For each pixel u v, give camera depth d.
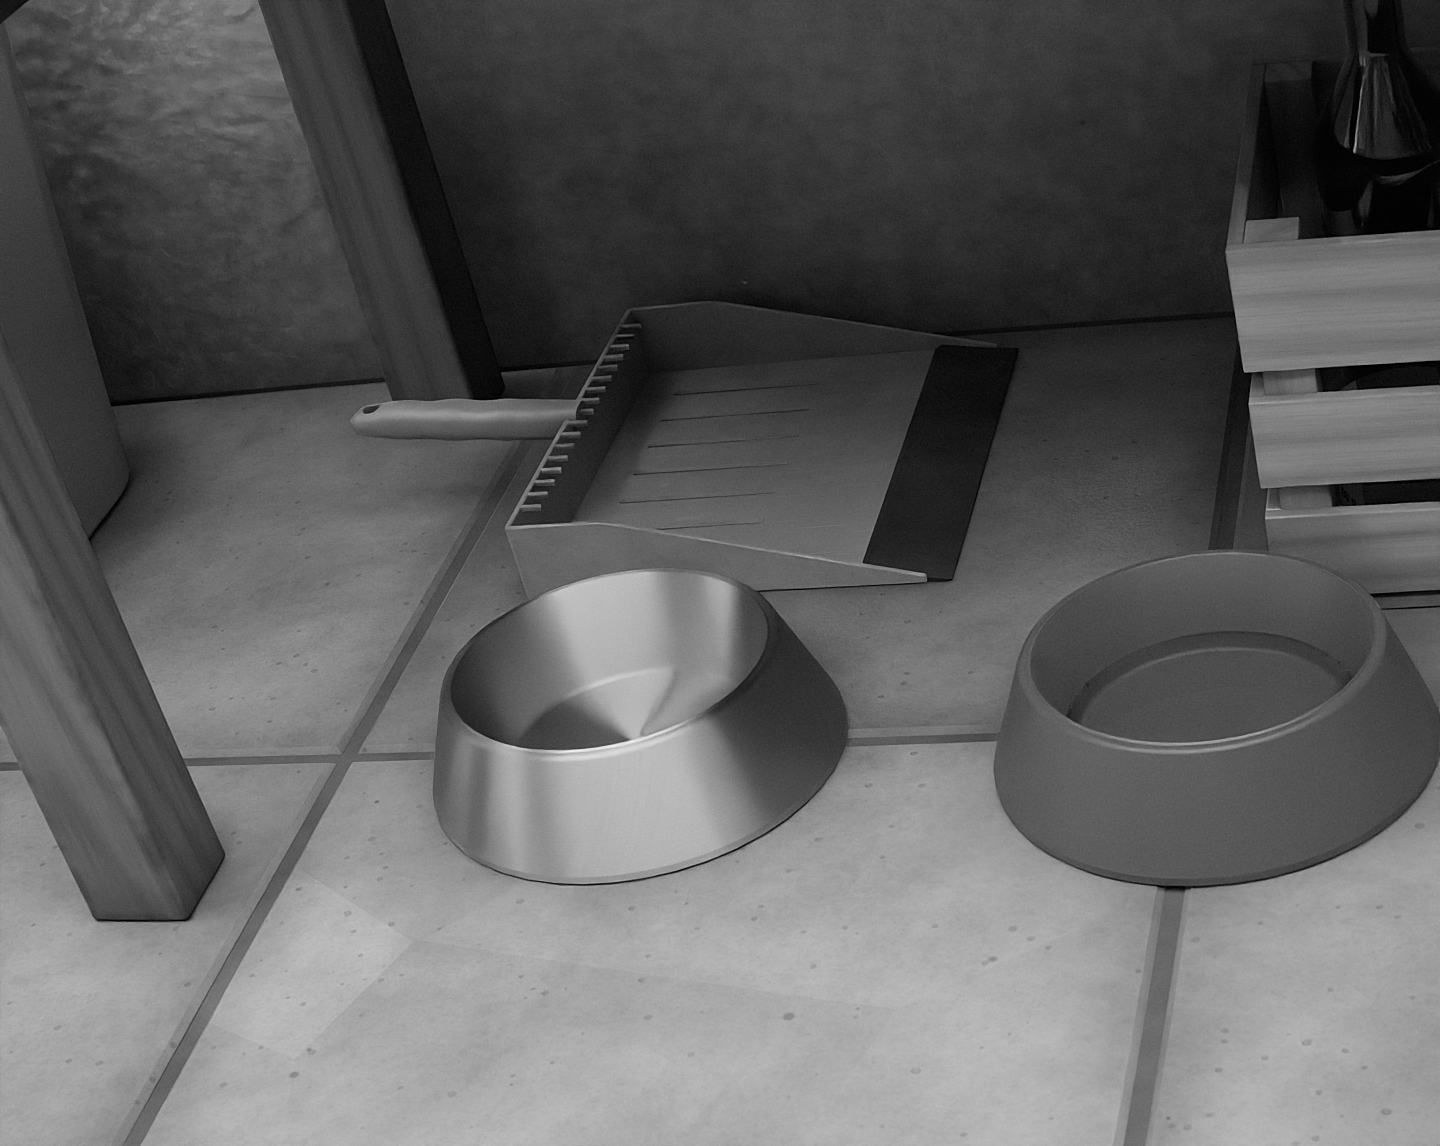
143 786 1.141
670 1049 1.033
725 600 1.217
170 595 1.438
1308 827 1.039
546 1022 1.063
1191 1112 0.942
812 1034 1.023
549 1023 1.062
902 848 1.113
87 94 1.539
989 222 1.463
